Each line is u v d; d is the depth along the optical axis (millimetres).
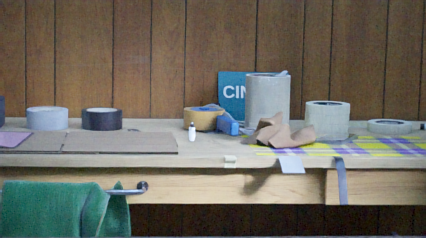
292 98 2638
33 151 2017
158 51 2585
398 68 2656
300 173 2092
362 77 2649
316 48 2626
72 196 1968
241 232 2677
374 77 2653
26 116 2576
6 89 2560
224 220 2667
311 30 2618
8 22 2536
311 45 2623
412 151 2151
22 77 2560
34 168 2034
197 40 2591
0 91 2559
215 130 2384
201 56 2598
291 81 2632
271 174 2086
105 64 2576
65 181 2045
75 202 1966
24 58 2554
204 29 2589
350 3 2618
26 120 2513
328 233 2702
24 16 2540
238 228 2674
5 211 1952
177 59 2593
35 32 2547
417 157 2080
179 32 2584
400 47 2648
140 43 2578
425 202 2106
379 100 2663
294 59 2624
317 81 2639
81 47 2564
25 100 2572
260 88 2365
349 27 2627
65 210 1963
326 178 2078
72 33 2557
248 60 2612
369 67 2647
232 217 2668
